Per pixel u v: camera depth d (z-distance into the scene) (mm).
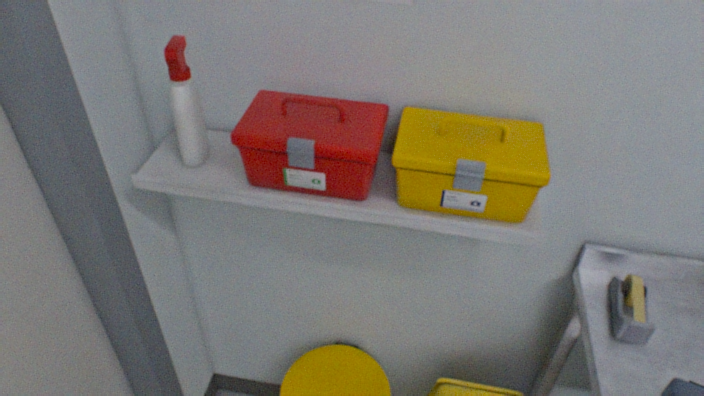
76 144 954
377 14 949
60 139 924
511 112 1023
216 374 1859
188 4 1003
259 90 1058
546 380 1417
